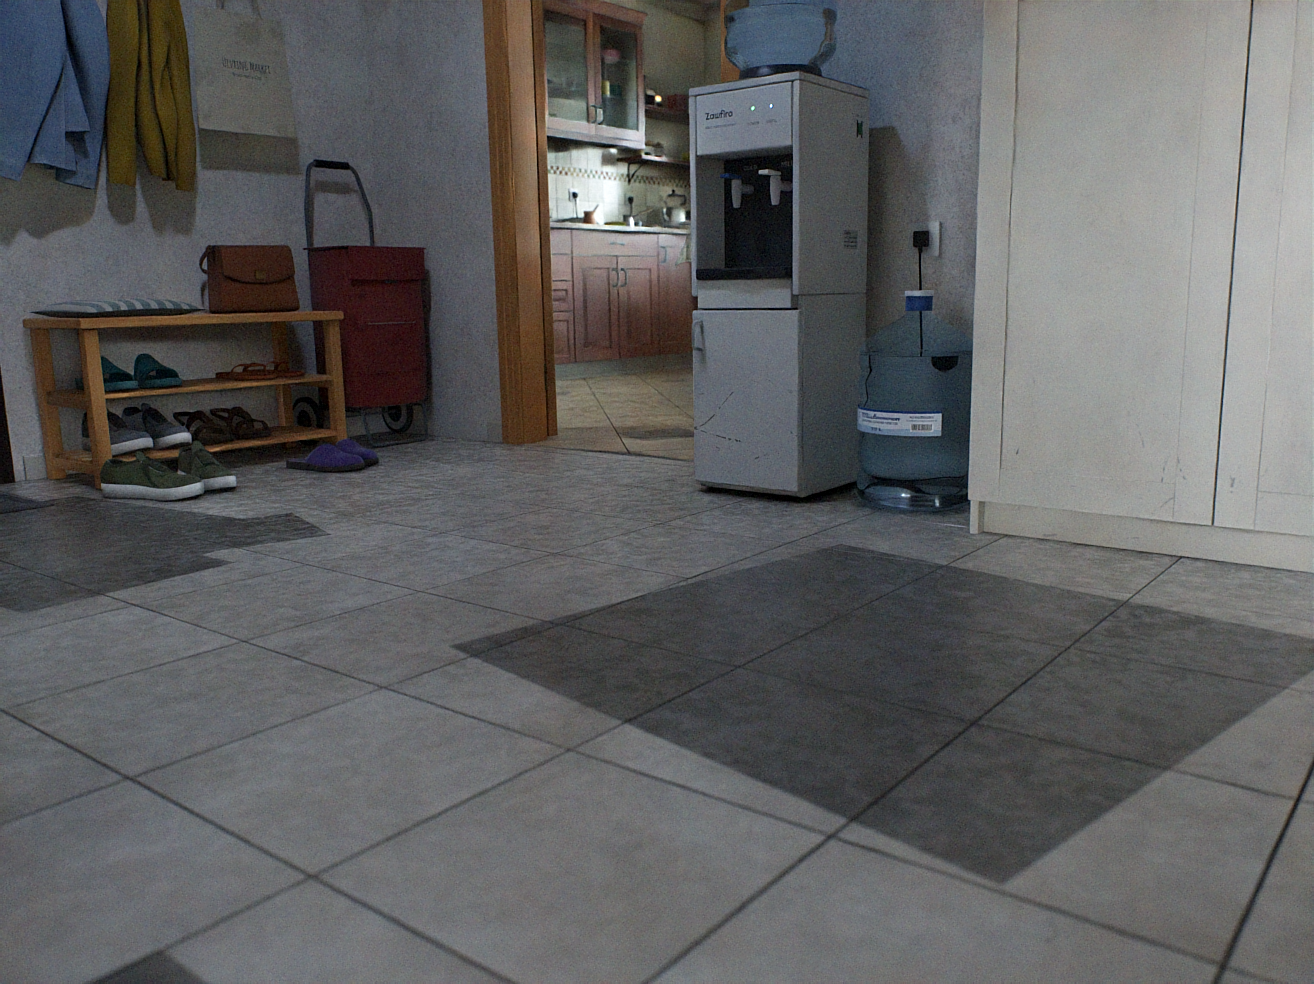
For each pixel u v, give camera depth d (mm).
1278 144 1785
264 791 1125
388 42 3803
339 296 3566
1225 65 1815
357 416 3902
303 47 3691
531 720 1300
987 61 2055
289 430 3573
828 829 1025
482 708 1340
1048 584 1852
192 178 3341
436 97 3697
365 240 3962
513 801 1094
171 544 2273
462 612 1748
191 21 3381
